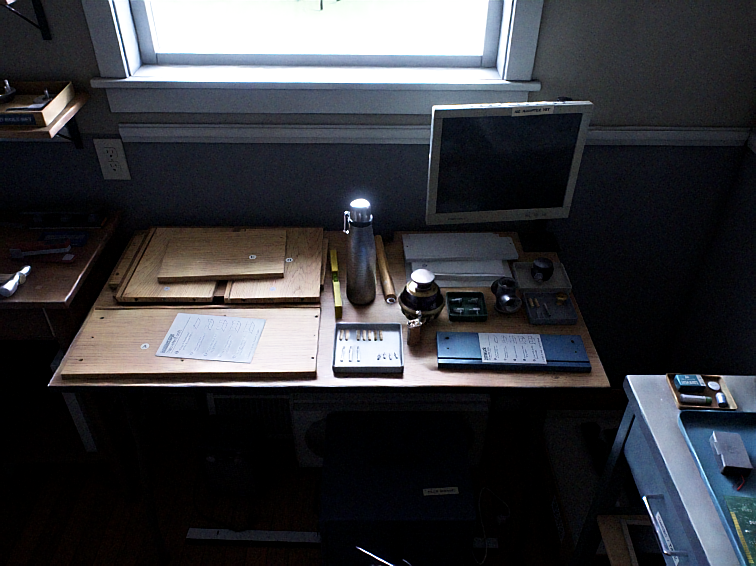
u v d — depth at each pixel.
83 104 1.502
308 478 1.985
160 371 1.300
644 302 1.937
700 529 0.912
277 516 1.878
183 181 1.679
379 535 1.582
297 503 1.913
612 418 2.128
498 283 1.451
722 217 1.744
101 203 1.718
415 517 1.545
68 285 1.455
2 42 1.461
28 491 1.938
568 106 1.338
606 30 1.452
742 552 0.880
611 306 1.946
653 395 1.119
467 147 1.374
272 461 2.035
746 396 1.119
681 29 1.451
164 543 1.726
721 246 1.749
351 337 1.408
